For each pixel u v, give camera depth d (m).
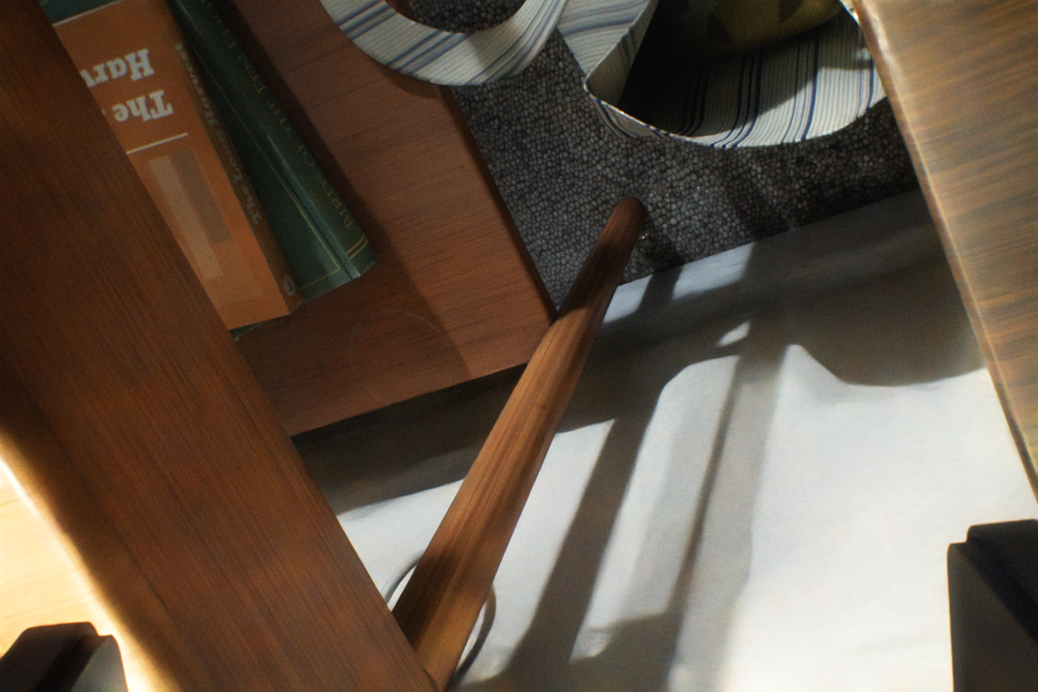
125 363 0.415
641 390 0.814
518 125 0.912
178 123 0.706
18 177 0.397
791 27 0.677
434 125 0.723
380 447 0.916
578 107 0.896
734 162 0.887
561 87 0.893
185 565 0.413
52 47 0.427
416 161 0.735
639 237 0.927
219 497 0.437
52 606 0.358
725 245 0.914
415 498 0.820
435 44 0.704
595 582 0.648
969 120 0.283
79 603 0.355
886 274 0.805
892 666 0.506
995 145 0.284
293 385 0.823
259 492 0.456
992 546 0.113
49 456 0.349
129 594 0.360
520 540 0.717
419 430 0.912
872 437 0.653
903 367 0.699
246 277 0.739
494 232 0.743
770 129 0.626
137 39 0.690
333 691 0.461
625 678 0.571
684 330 0.859
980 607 0.111
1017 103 0.279
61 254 0.404
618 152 0.903
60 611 0.358
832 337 0.764
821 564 0.581
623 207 0.901
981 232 0.293
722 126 0.663
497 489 0.615
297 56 0.724
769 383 0.749
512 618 0.652
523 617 0.649
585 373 0.873
